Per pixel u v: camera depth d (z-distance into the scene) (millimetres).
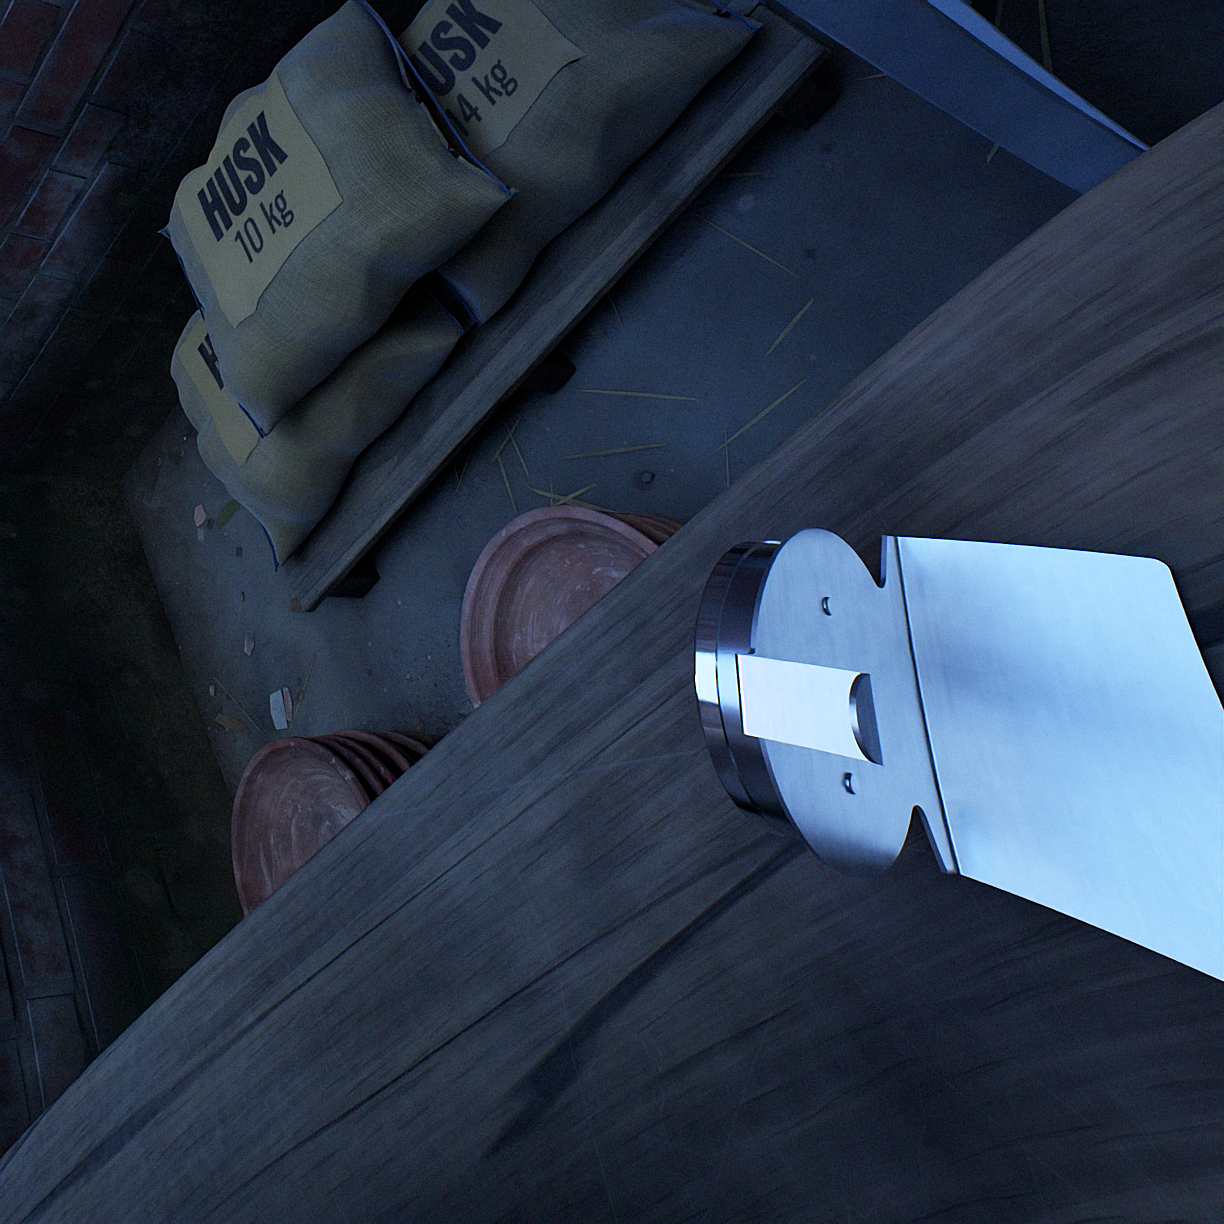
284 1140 314
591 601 1205
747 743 185
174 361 1691
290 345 1329
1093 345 206
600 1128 249
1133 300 204
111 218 1714
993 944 205
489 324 1424
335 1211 298
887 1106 214
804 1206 222
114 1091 372
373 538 1514
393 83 1332
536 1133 259
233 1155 327
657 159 1284
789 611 192
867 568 226
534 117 1238
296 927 324
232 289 1347
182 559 1985
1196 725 191
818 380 1191
